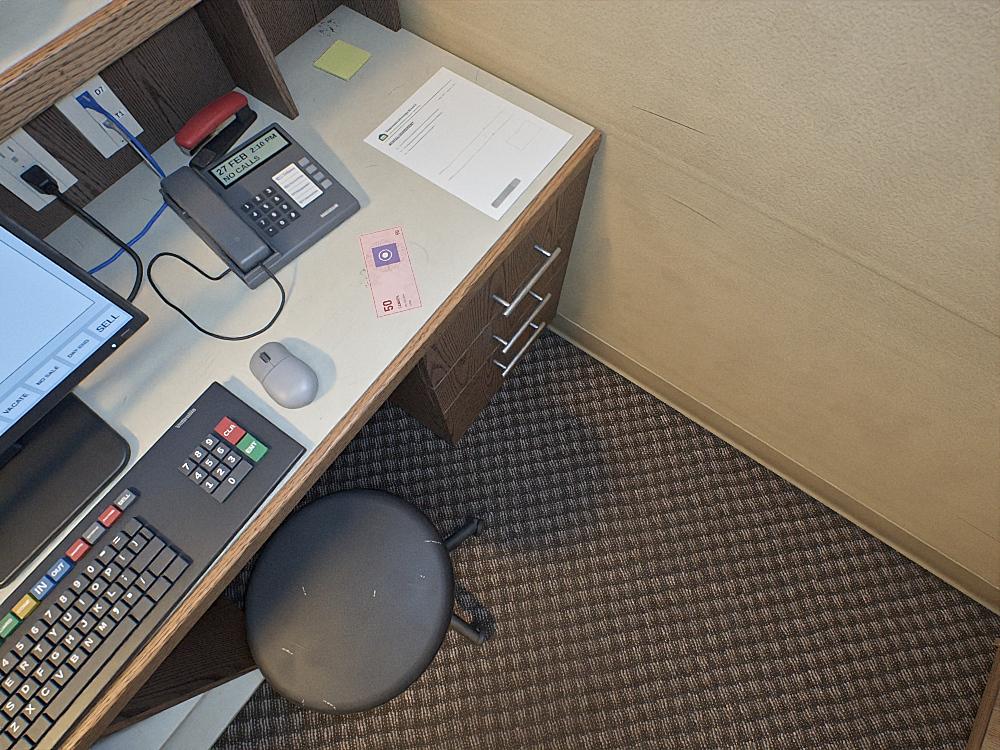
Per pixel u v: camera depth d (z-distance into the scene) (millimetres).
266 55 730
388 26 911
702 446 1401
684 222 885
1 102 469
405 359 676
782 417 1169
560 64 786
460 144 810
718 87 664
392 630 734
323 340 686
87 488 600
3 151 621
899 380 867
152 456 607
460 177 785
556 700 1179
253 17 684
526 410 1441
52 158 668
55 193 649
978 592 1236
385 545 777
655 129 773
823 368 958
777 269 840
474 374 1044
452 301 708
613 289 1182
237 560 587
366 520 791
